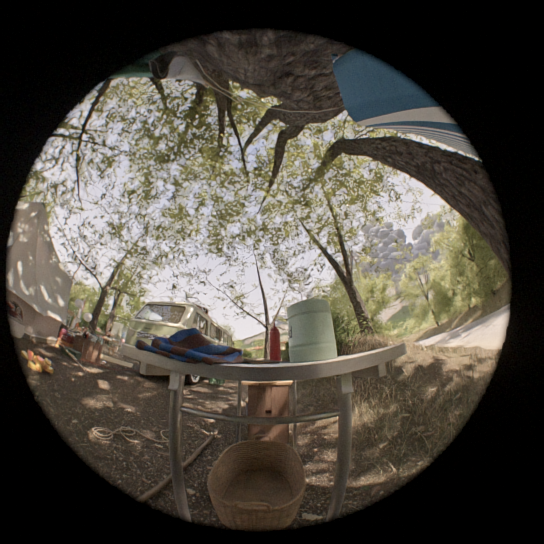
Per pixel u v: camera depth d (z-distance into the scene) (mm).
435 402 248
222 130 2655
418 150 387
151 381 1979
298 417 148
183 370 138
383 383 834
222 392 2334
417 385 507
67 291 1605
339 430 125
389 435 304
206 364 142
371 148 1047
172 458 94
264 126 2483
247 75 98
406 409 393
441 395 249
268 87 157
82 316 4955
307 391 1941
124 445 244
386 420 422
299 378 129
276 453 407
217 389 2519
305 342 223
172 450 104
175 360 144
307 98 230
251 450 431
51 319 854
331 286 7626
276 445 441
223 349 224
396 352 123
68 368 616
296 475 235
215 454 473
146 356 145
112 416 438
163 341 179
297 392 2161
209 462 381
